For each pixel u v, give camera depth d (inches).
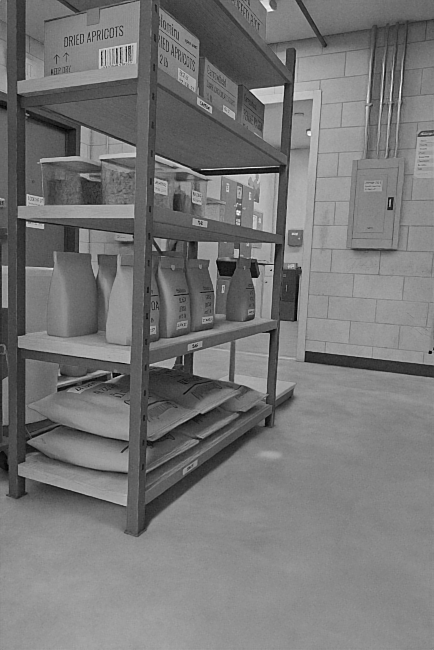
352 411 119.19
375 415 116.71
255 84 98.54
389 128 159.95
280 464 85.09
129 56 58.46
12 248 65.45
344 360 174.14
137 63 55.38
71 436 69.13
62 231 207.85
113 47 59.29
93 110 68.56
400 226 162.91
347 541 61.80
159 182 62.80
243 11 84.26
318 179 172.67
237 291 95.44
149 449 67.48
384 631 46.58
